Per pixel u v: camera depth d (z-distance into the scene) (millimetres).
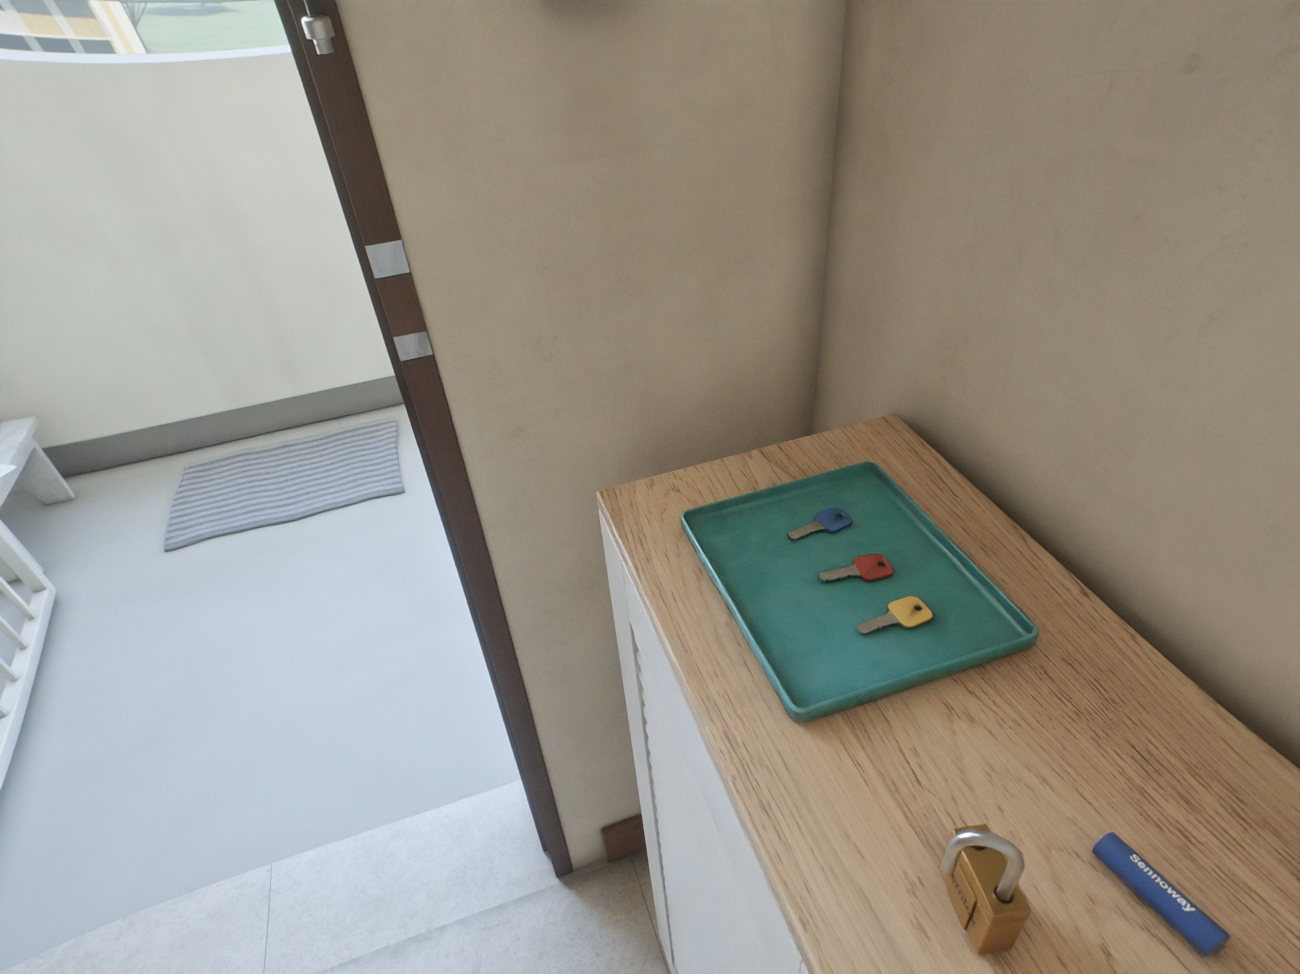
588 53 622
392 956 1263
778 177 732
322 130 637
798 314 827
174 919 1340
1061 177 494
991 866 360
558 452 833
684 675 504
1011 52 509
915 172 629
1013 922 351
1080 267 497
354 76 579
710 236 744
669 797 724
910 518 599
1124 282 469
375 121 603
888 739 459
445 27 582
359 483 2248
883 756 451
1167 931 375
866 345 764
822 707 463
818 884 398
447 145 628
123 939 1327
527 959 1244
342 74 576
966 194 579
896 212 666
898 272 684
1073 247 498
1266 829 409
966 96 555
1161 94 424
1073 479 548
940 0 558
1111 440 508
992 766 441
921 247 645
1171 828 409
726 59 657
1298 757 450
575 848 1310
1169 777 430
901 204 656
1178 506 472
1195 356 438
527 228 686
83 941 1335
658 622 541
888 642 510
